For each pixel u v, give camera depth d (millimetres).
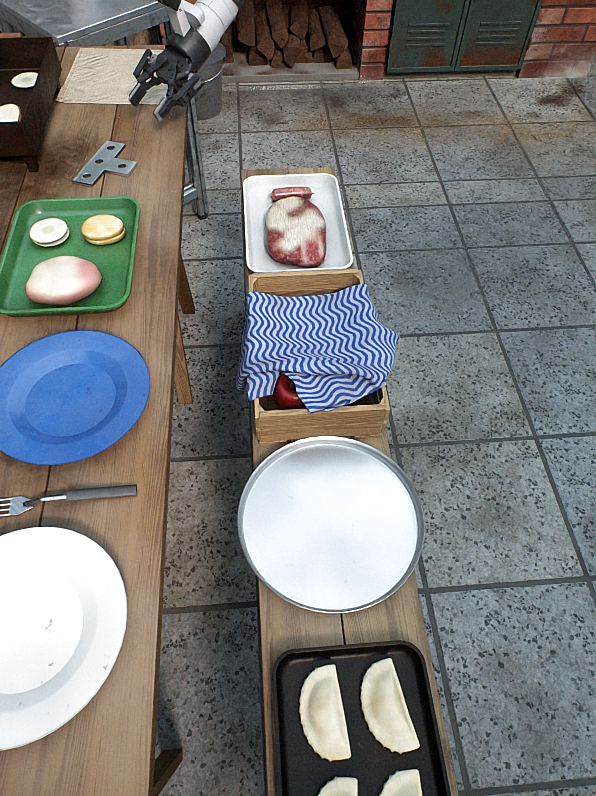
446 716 1221
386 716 802
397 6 2475
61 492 705
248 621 1327
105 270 926
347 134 2489
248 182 1511
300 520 992
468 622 1332
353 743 805
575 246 2092
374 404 1127
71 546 648
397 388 1714
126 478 717
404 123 2546
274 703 816
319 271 1211
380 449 1080
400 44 2611
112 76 1284
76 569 636
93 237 945
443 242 2093
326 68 2751
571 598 1366
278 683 841
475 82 2761
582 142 2475
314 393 1020
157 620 621
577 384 1730
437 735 796
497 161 2388
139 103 1219
